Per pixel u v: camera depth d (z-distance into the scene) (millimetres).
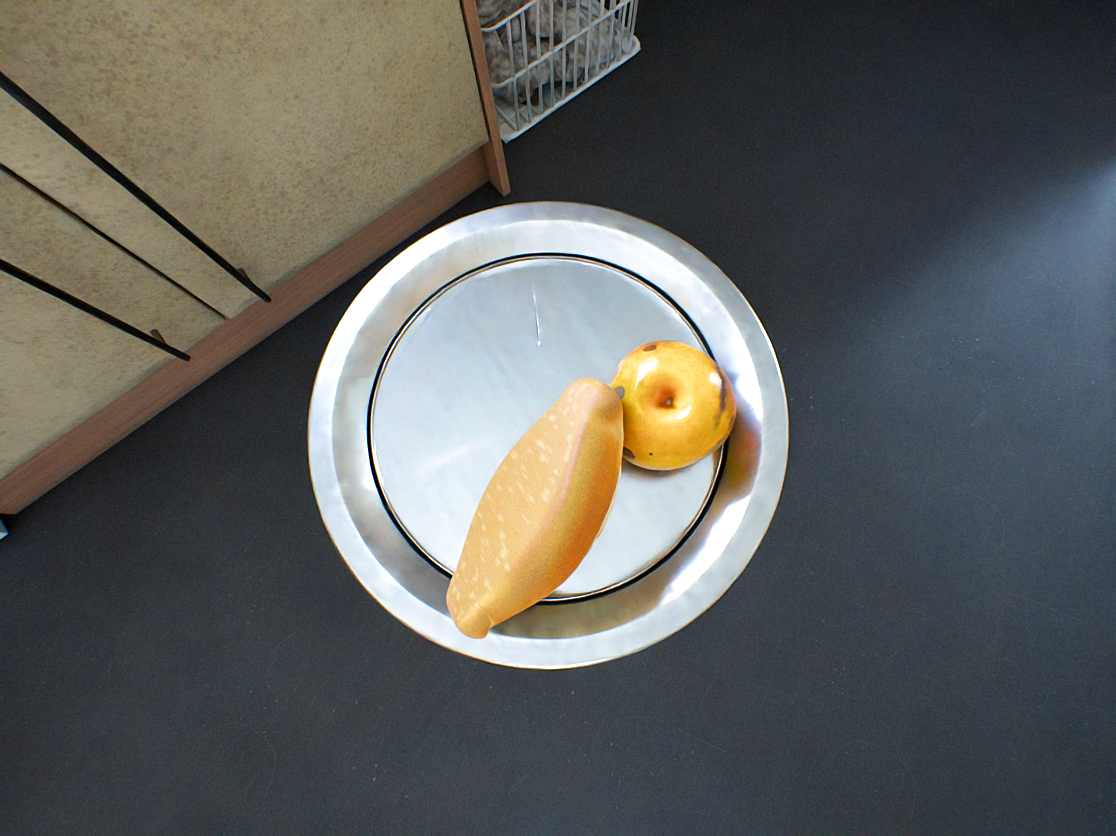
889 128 1101
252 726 875
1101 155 1072
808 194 1071
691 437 310
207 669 897
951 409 962
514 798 840
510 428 373
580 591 348
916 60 1138
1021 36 1144
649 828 825
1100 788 820
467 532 358
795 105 1121
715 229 1059
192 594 926
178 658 903
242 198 712
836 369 986
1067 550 901
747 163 1092
